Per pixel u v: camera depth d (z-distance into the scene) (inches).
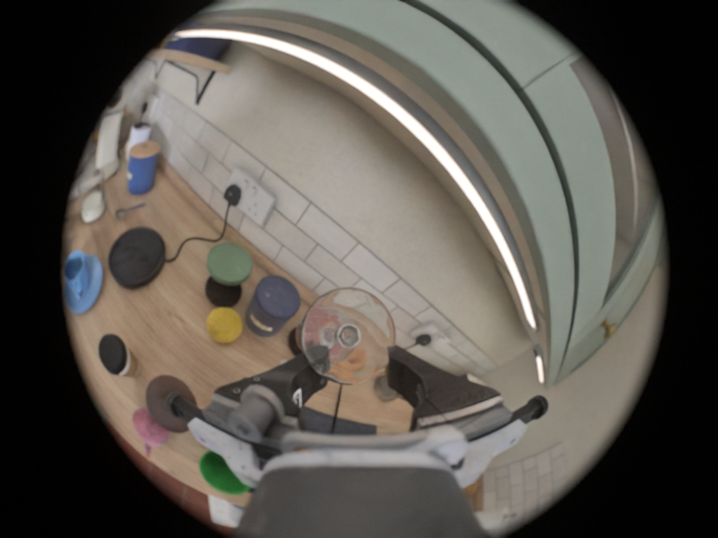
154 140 8.58
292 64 6.78
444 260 17.11
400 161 12.63
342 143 12.17
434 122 2.53
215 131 10.43
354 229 16.30
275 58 6.32
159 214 10.32
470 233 15.21
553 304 3.18
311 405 12.87
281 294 13.50
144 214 8.42
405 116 2.66
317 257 17.82
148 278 7.13
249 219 16.00
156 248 8.80
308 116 10.86
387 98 2.44
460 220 14.68
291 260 18.33
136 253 6.61
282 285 14.14
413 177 13.23
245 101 9.39
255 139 11.82
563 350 4.92
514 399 21.40
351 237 16.32
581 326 3.59
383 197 14.45
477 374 31.44
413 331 22.50
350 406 15.31
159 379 3.39
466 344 24.26
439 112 3.75
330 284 19.59
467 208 11.47
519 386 22.53
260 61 6.84
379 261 17.41
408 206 14.64
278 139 11.96
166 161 11.07
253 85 8.47
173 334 7.72
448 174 8.98
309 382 3.46
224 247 11.60
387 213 15.19
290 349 15.29
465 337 23.21
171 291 9.22
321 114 10.78
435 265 17.53
